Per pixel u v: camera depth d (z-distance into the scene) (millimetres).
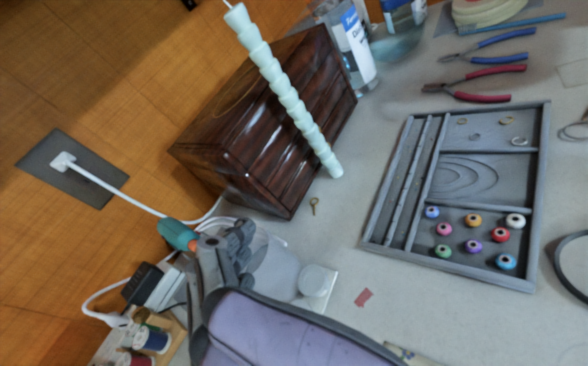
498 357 196
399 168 340
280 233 390
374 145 396
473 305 221
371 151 392
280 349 71
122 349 355
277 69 275
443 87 393
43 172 353
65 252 383
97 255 413
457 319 221
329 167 380
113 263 431
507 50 370
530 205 239
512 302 210
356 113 468
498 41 390
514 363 190
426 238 270
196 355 91
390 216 306
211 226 495
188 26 479
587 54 303
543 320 195
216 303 85
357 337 72
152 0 431
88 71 380
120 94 412
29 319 362
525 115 293
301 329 73
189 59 486
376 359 67
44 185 359
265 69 271
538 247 213
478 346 205
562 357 180
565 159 250
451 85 387
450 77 398
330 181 400
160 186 473
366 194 349
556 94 294
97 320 423
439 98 384
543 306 199
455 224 263
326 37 384
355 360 66
